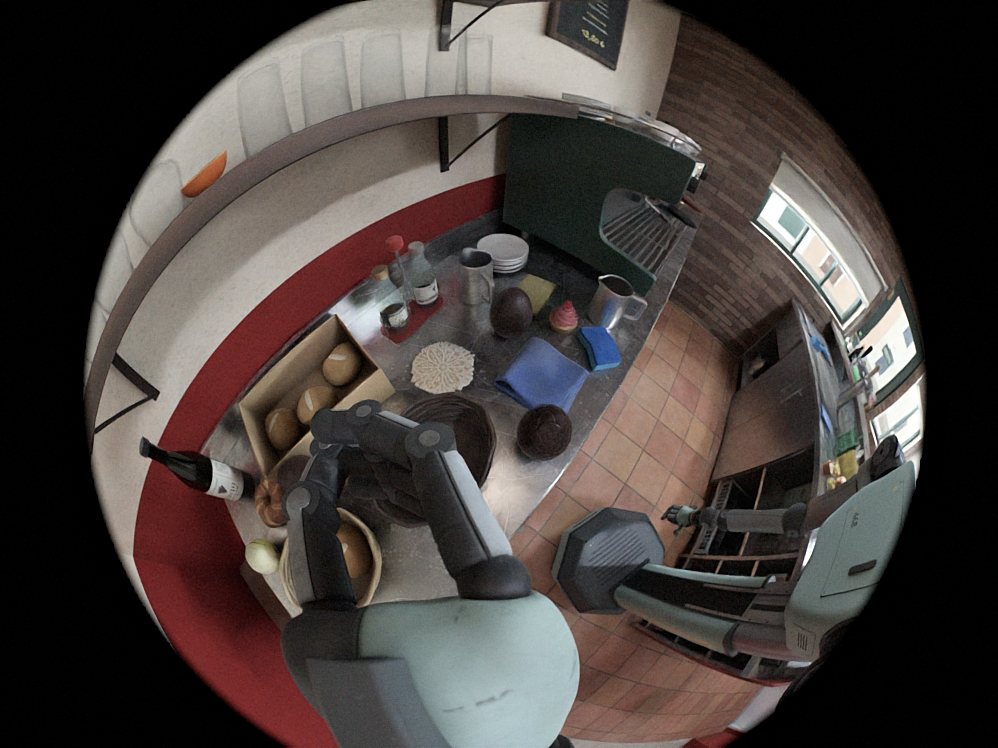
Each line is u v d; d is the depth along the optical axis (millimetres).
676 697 528
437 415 454
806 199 473
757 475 944
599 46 239
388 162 353
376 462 103
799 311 963
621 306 533
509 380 479
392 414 96
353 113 106
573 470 1327
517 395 494
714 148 797
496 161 554
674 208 501
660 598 574
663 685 631
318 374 486
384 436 87
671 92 620
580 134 363
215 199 65
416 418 427
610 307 542
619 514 1019
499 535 61
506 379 478
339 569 65
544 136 411
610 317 565
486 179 586
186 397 236
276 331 399
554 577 977
